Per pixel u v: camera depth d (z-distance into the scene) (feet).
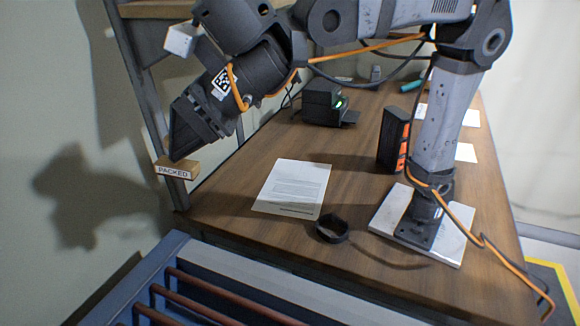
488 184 2.492
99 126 1.841
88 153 1.810
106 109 1.862
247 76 1.121
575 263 4.900
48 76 1.536
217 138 1.217
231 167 2.897
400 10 1.152
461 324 1.825
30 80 1.468
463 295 1.692
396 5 1.136
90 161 1.832
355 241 2.056
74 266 1.868
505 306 1.627
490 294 1.689
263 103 3.798
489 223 2.132
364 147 3.083
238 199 2.491
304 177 2.700
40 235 1.649
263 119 3.885
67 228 1.781
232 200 2.484
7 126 1.419
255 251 2.356
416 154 1.850
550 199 4.874
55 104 1.591
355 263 1.907
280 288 1.711
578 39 3.716
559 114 4.210
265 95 1.196
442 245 1.928
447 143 1.668
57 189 1.685
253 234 2.157
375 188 2.522
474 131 3.247
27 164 1.525
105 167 1.933
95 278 2.025
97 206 1.934
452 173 1.779
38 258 1.663
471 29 1.259
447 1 1.196
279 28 1.116
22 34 1.404
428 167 1.771
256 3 0.998
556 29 3.751
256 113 3.678
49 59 1.525
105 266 2.080
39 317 1.730
